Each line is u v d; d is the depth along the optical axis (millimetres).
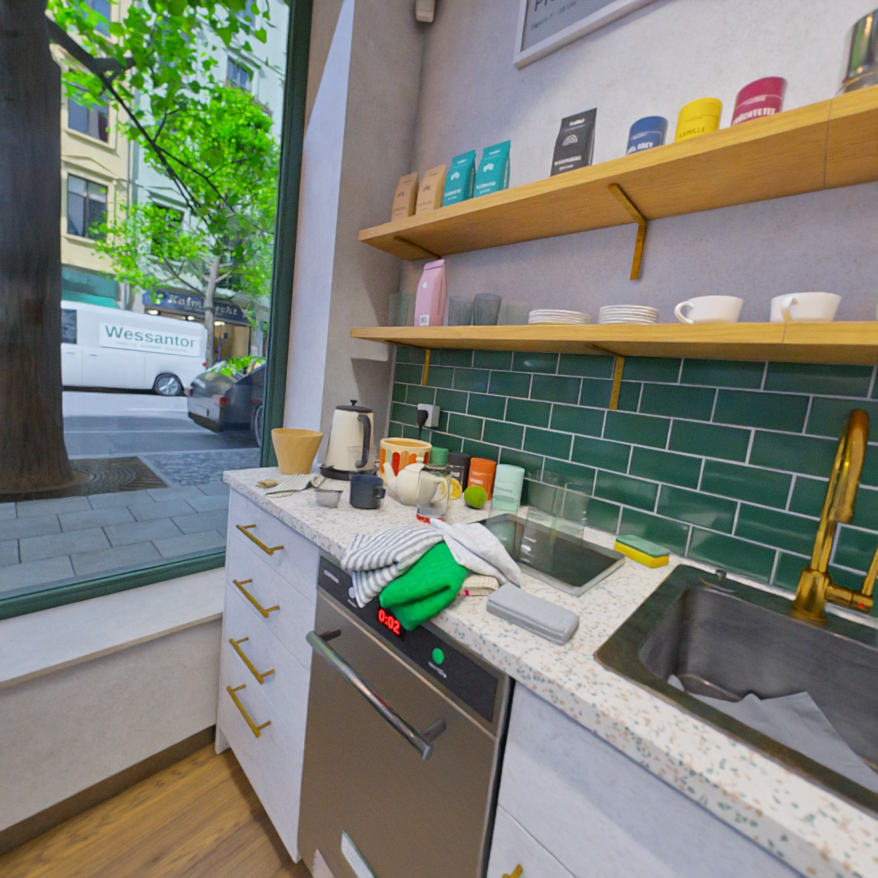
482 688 552
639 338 763
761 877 361
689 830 399
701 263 900
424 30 1483
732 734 419
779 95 700
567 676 483
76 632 1094
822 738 647
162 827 1074
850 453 538
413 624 603
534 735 515
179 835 1061
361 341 1498
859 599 655
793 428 790
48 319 3354
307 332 1481
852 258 740
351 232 1397
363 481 1055
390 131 1446
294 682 942
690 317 776
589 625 598
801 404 782
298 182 1504
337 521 894
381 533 727
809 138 629
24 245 3178
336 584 793
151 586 1346
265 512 1042
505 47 1247
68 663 998
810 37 777
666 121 830
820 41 768
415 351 1512
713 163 720
